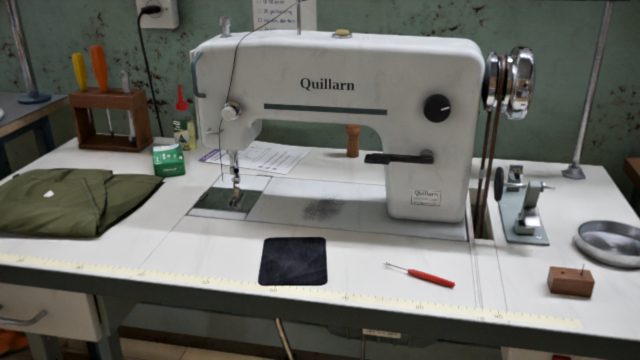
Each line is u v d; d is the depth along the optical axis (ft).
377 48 2.636
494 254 2.700
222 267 2.622
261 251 2.748
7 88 4.762
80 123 4.025
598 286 2.453
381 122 2.779
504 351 2.438
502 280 2.503
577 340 2.188
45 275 2.638
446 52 2.578
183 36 4.232
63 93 4.669
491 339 2.270
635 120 3.822
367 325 2.371
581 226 2.803
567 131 3.949
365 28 3.928
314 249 2.751
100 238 2.880
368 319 2.356
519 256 2.682
